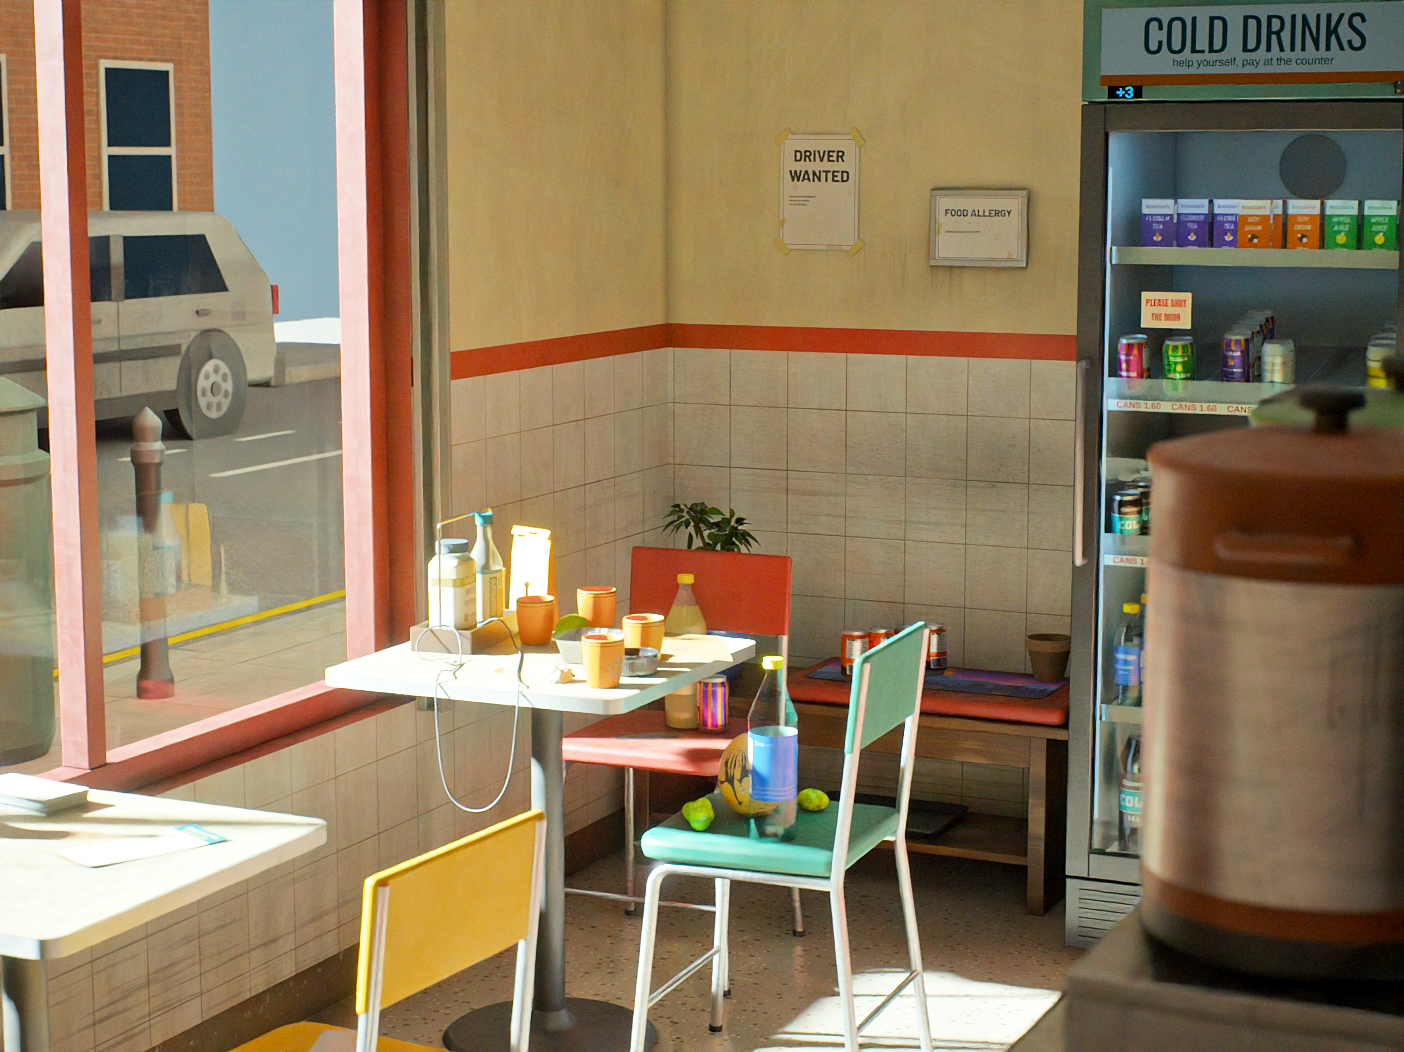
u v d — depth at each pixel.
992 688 5.678
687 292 6.156
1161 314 5.006
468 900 3.104
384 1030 4.845
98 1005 4.319
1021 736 5.544
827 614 6.109
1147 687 1.630
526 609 4.773
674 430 6.220
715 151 6.075
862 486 6.027
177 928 4.512
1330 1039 1.508
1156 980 1.560
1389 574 1.505
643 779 5.951
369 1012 2.951
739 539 6.033
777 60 5.977
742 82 6.022
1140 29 4.937
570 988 5.091
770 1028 4.855
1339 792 1.524
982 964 5.240
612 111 5.854
